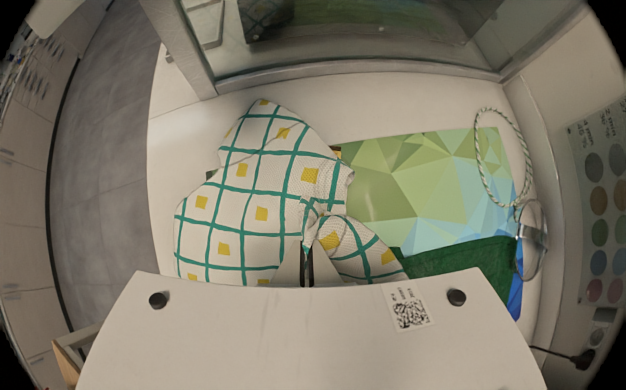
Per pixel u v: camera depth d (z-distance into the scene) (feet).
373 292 0.195
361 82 0.837
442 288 0.189
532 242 0.809
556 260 0.675
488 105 0.894
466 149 0.830
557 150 0.658
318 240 0.405
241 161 0.667
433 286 0.193
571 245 0.581
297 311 0.178
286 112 0.655
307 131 0.621
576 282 0.485
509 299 0.751
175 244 0.619
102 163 3.519
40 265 2.183
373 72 0.850
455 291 0.175
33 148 2.256
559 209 0.669
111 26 4.136
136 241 3.393
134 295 0.165
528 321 0.743
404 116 0.829
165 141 0.749
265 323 0.164
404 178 0.787
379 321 0.164
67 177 3.356
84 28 3.193
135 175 3.561
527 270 0.784
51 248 2.936
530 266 0.781
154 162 0.735
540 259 0.732
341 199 0.552
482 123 0.869
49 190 3.184
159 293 0.170
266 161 0.630
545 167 0.753
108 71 3.846
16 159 1.493
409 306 0.174
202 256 0.611
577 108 0.418
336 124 0.801
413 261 0.693
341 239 0.428
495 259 0.760
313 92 0.814
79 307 2.903
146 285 0.182
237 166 0.668
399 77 0.857
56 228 3.116
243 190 0.651
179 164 0.741
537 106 0.728
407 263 0.680
